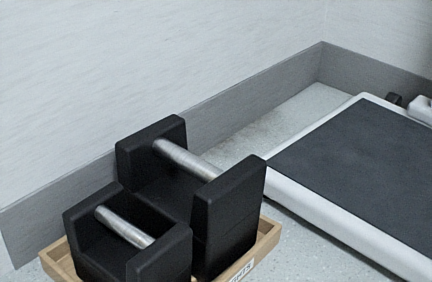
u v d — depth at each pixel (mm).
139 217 572
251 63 795
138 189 561
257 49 792
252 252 549
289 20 839
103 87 554
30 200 523
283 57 876
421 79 854
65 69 498
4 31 418
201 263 515
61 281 513
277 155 676
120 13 526
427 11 791
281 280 554
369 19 884
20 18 426
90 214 486
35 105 485
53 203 554
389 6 842
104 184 616
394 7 835
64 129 532
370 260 582
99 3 496
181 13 608
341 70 975
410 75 867
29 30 440
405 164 666
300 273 564
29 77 464
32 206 528
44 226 556
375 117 783
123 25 538
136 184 556
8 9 411
